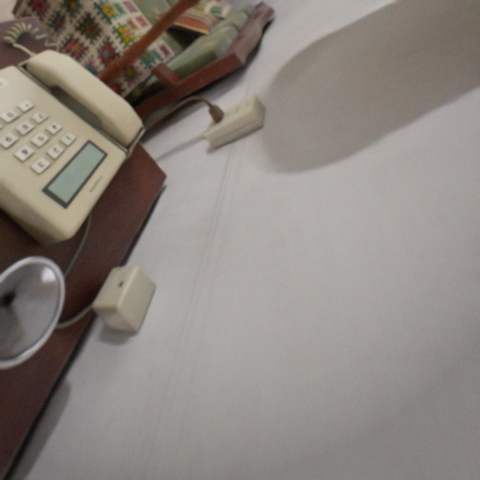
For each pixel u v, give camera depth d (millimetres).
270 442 128
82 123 336
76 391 234
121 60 621
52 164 279
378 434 109
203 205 345
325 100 355
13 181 248
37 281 235
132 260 352
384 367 123
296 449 120
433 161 187
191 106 944
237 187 326
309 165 271
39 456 206
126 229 370
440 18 330
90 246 324
